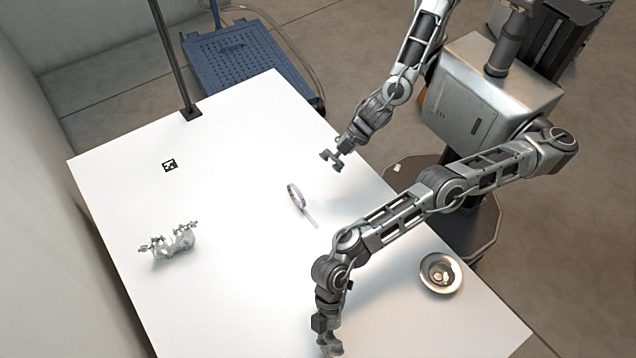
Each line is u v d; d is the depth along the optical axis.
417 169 1.861
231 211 1.195
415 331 1.009
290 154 1.321
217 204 1.208
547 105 1.065
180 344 0.983
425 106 1.319
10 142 1.030
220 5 2.988
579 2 1.052
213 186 1.245
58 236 0.947
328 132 1.377
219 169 1.282
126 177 1.258
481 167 0.951
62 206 1.165
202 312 1.027
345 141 1.037
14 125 1.185
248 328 1.007
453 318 1.029
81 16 2.465
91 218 1.501
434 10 0.930
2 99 1.237
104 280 1.130
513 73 1.118
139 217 1.179
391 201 0.948
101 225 1.162
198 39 2.488
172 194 1.226
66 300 0.753
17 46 2.368
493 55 1.074
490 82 1.099
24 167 1.017
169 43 1.167
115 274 1.325
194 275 1.082
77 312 0.772
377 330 1.009
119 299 1.172
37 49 2.443
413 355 0.977
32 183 1.001
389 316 1.029
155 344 0.982
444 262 1.115
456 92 1.171
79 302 0.817
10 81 1.562
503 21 2.717
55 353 0.586
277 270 1.094
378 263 1.110
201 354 0.971
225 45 2.414
